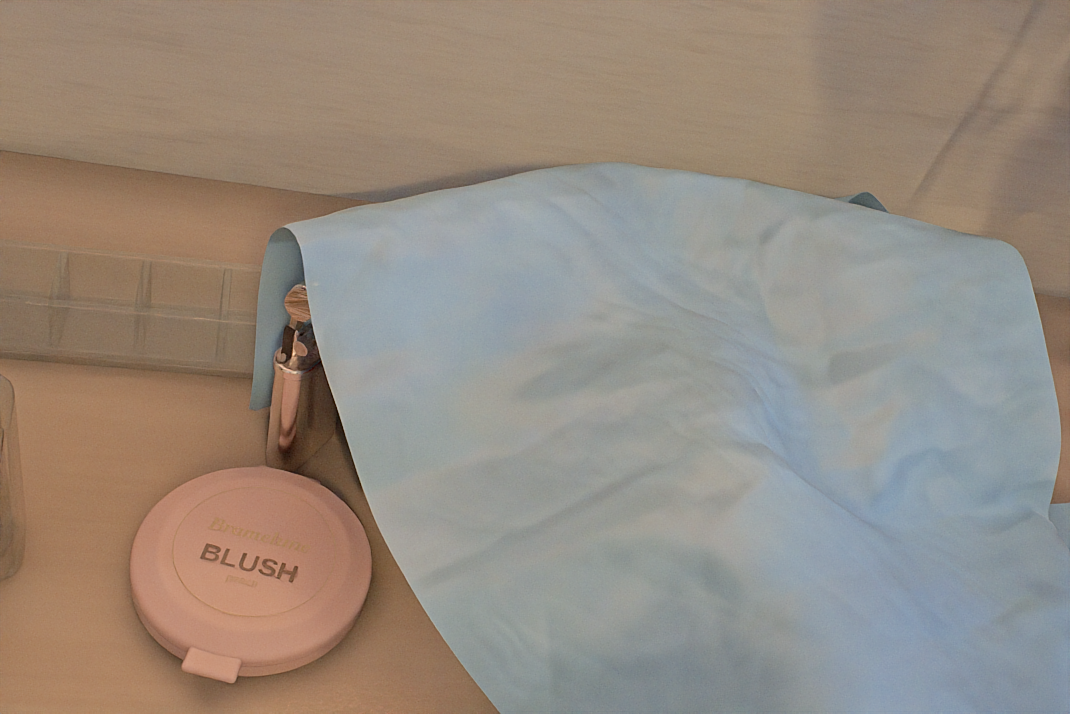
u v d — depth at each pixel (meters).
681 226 0.463
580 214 0.437
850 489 0.411
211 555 0.389
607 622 0.343
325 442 0.453
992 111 0.558
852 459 0.413
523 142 0.553
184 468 0.432
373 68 0.522
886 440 0.418
